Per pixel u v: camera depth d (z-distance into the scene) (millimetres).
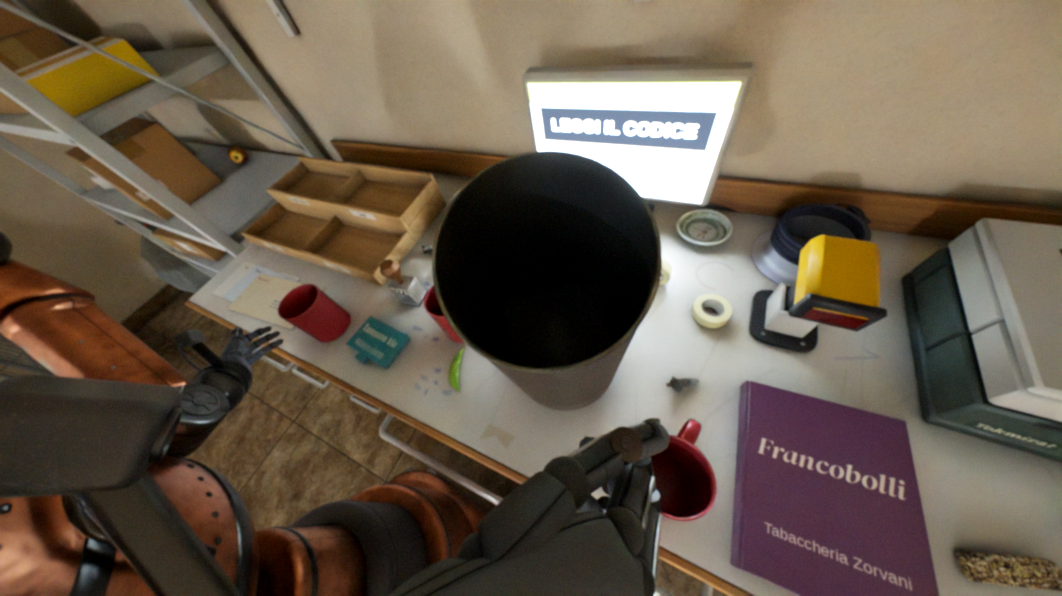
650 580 107
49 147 1721
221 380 443
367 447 1432
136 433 63
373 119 882
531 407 499
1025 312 328
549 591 88
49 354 352
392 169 800
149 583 63
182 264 1987
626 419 463
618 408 474
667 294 564
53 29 609
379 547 628
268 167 1163
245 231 873
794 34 421
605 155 557
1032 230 374
